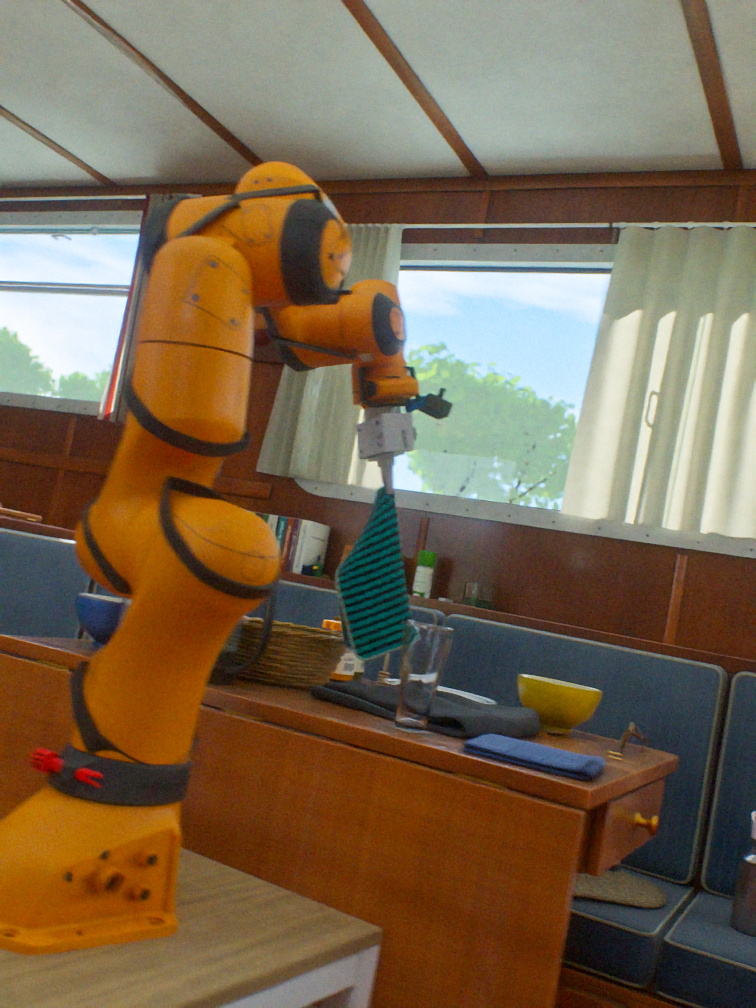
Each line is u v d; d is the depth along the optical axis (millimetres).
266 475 2785
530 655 2139
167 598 875
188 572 858
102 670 908
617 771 1239
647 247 2358
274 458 2750
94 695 909
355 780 1141
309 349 1381
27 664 1387
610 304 2363
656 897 1785
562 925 1016
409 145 2527
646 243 2357
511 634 2168
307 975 903
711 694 1970
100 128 2789
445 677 2220
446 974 1060
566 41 1953
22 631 2020
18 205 3400
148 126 2716
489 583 2443
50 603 2077
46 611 2070
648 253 2358
